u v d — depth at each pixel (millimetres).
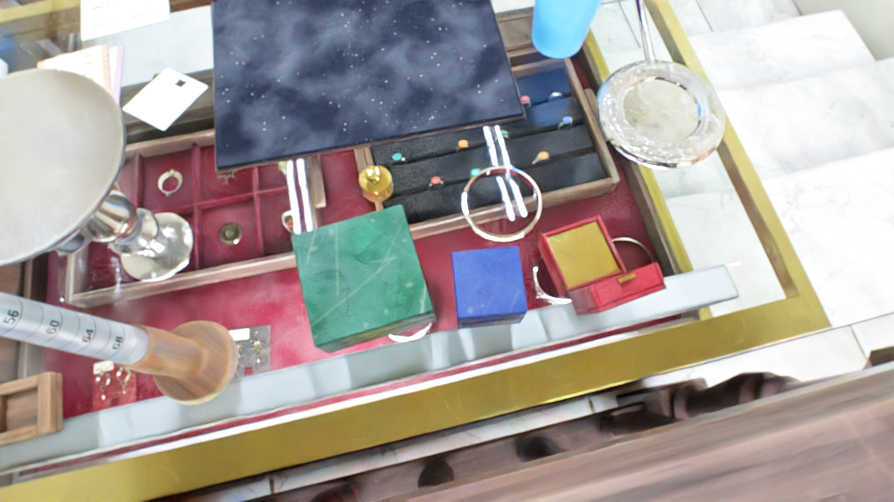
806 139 1129
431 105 448
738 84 1377
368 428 366
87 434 386
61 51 1434
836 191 907
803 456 187
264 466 377
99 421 389
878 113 1153
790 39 1433
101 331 258
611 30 1649
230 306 581
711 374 794
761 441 189
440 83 456
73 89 271
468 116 443
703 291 422
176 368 327
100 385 549
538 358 533
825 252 865
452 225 597
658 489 184
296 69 464
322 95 453
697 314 548
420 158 633
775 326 389
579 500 183
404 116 444
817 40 1431
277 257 568
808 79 1192
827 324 389
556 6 407
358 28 480
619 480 185
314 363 404
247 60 468
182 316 577
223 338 369
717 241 874
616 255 377
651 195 612
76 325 241
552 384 376
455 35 476
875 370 217
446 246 605
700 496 182
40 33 533
